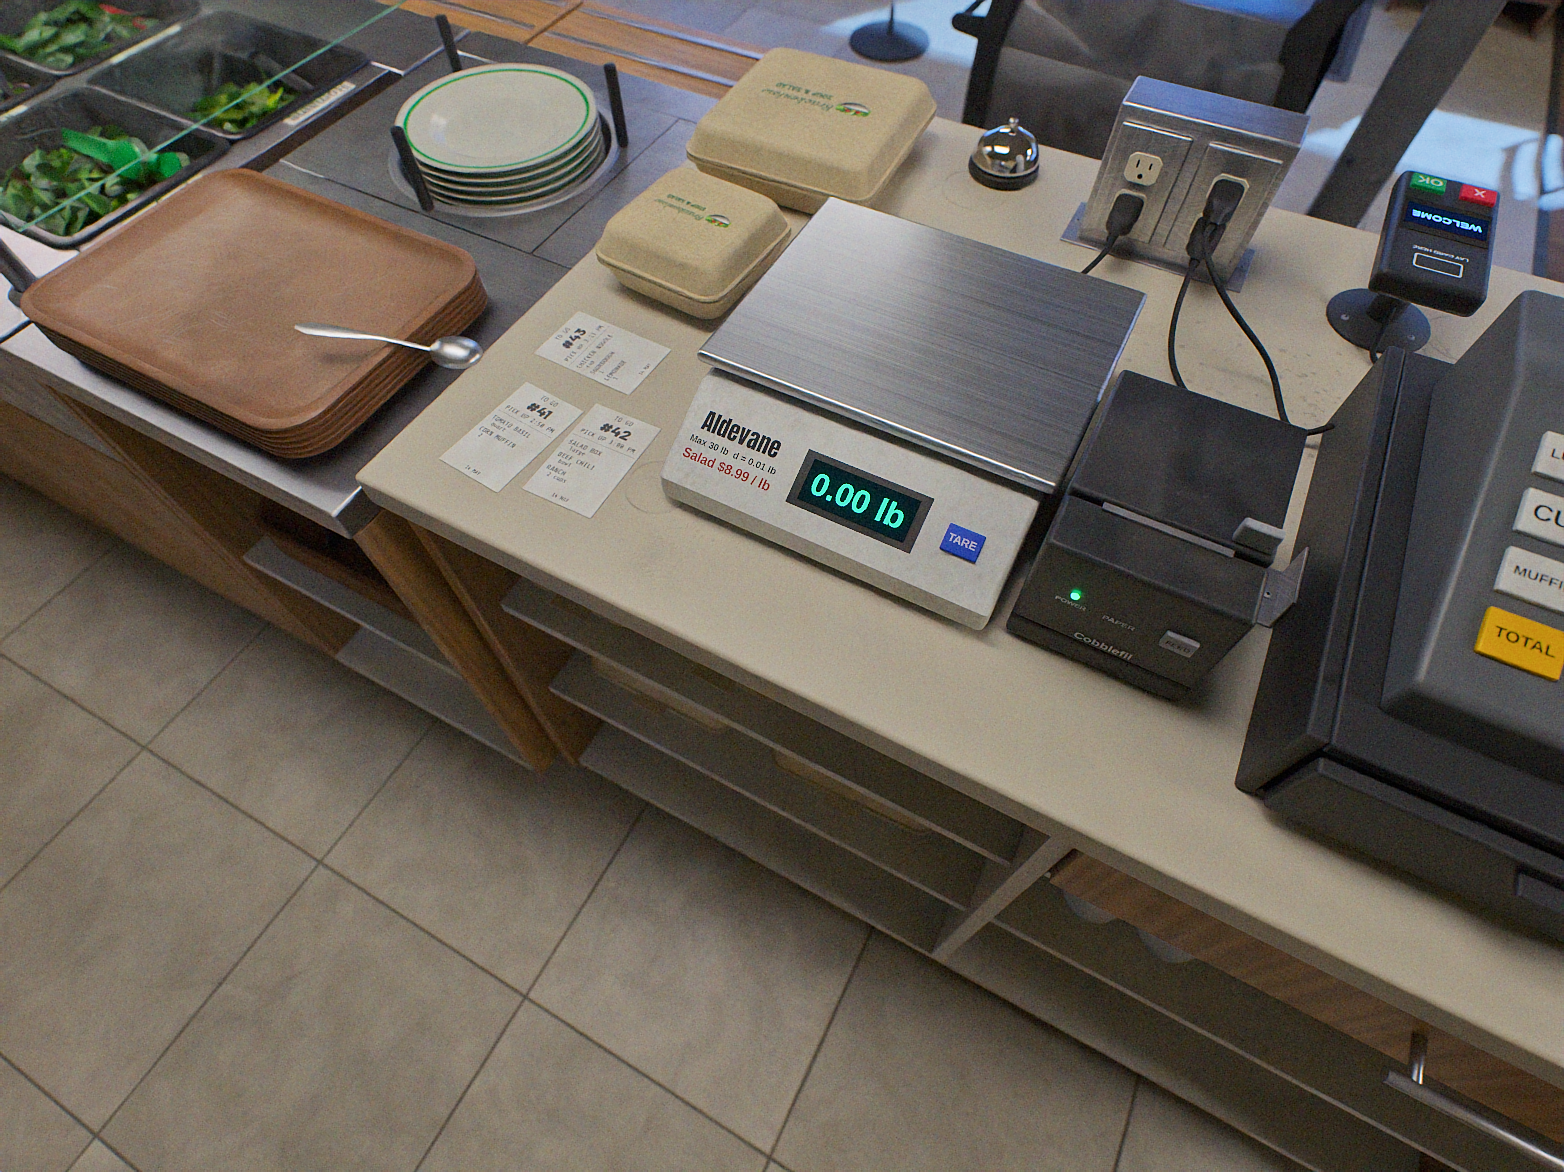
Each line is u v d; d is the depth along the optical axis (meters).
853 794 1.060
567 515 0.721
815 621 0.662
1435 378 0.664
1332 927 0.537
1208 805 0.580
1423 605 0.510
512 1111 1.246
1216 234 0.815
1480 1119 0.574
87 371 0.877
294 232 0.938
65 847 1.462
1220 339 0.835
